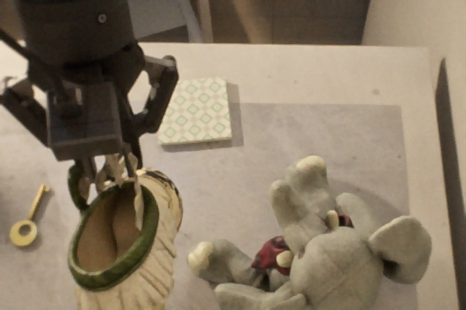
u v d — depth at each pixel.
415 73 0.932
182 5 1.844
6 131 0.890
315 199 0.799
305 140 0.883
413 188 0.852
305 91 0.919
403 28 1.255
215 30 2.075
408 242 0.619
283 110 0.904
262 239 0.821
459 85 0.882
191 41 1.788
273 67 0.937
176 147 0.879
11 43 0.342
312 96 0.915
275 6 2.118
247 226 0.828
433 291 0.792
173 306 0.783
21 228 0.827
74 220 0.832
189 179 0.858
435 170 0.864
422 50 0.950
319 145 0.880
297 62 0.940
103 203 0.532
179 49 0.951
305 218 0.659
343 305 0.616
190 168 0.865
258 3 2.124
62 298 0.787
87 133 0.393
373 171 0.863
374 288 0.625
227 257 0.770
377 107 0.906
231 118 0.899
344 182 0.856
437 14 1.004
